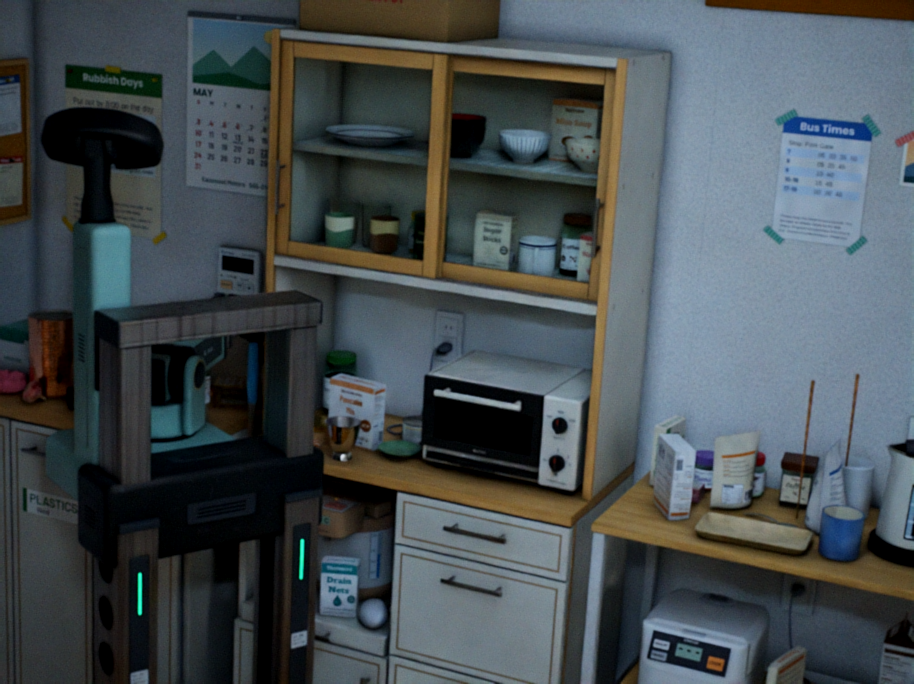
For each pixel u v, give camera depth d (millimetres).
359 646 3495
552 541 3229
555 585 3248
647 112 3232
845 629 3440
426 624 3404
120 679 2967
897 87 3152
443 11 3222
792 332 3350
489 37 3409
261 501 3066
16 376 3901
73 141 2880
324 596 3554
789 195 3290
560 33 3431
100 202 2893
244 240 3896
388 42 3269
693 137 3353
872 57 3161
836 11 3163
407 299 3713
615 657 3662
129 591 2930
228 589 3827
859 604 3414
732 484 3259
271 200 3471
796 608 3470
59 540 3777
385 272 3389
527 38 3466
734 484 3259
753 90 3277
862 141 3202
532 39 3462
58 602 3821
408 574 3397
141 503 2911
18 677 3932
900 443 3089
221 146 3862
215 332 2916
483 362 3496
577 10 3404
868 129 3192
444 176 3307
